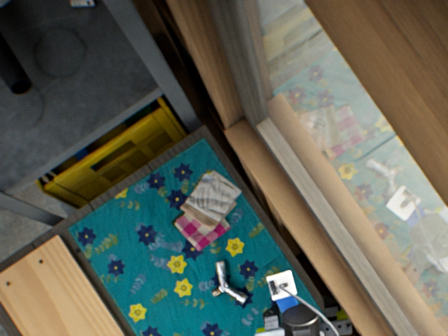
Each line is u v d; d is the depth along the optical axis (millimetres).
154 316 1184
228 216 1188
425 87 137
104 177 1341
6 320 1190
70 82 1041
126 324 1185
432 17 135
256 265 1183
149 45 902
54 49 1044
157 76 996
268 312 910
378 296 741
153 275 1187
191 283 1184
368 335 777
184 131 1376
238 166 1834
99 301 1170
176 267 1186
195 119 1239
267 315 900
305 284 1181
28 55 1045
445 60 135
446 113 136
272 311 911
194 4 502
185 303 1183
